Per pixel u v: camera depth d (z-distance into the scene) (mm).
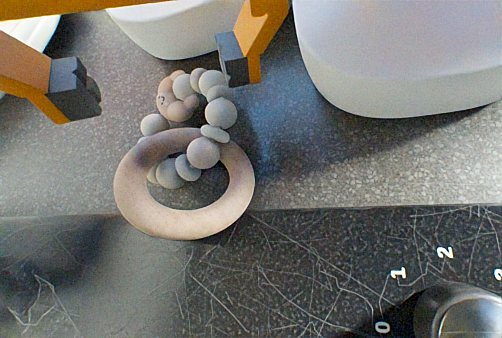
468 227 111
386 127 140
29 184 169
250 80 123
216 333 114
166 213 109
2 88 87
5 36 91
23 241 148
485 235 109
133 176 115
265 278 118
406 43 109
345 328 106
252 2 93
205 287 121
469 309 81
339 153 139
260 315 113
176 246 131
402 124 139
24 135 185
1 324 133
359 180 132
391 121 140
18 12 67
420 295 106
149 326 120
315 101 153
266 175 142
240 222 129
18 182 171
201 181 148
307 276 115
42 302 133
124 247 135
